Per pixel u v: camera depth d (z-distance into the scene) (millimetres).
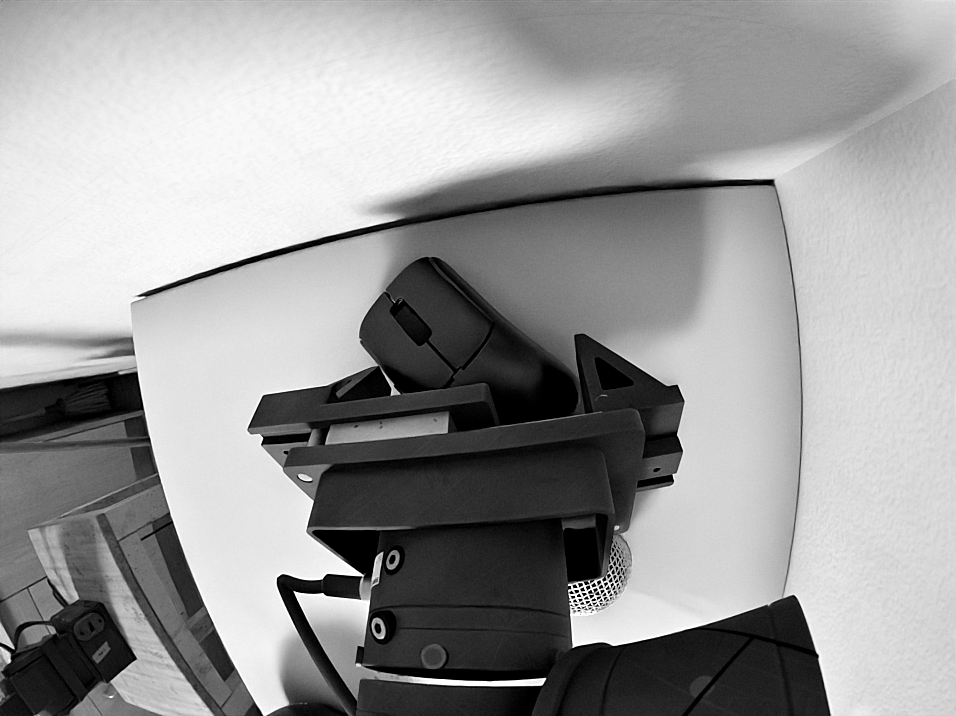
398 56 73
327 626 221
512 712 63
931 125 67
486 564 87
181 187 106
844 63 65
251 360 211
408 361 169
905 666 75
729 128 119
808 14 51
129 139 71
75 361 521
